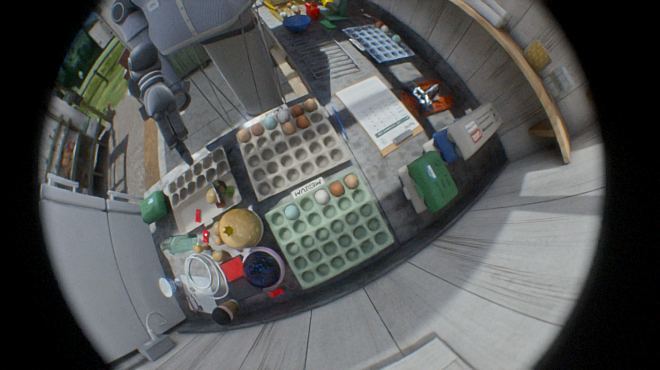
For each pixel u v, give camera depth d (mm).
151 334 196
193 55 1448
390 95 595
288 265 484
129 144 1561
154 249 516
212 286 461
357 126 572
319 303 380
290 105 591
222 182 450
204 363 175
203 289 456
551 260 61
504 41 159
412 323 182
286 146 543
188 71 1610
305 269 457
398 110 581
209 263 479
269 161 520
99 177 1463
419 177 406
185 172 511
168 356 166
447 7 342
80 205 169
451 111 595
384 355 144
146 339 192
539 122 247
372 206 493
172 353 187
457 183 531
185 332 331
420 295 238
